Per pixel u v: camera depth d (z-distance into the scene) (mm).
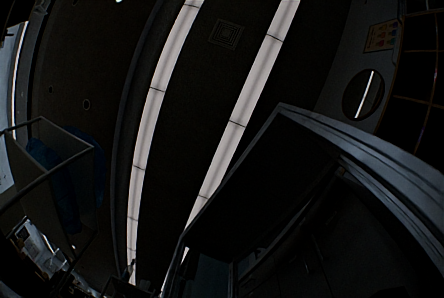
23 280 168
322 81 1914
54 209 427
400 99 494
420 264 174
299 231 774
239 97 2028
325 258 502
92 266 3996
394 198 291
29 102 2040
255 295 811
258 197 729
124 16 1526
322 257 503
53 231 504
